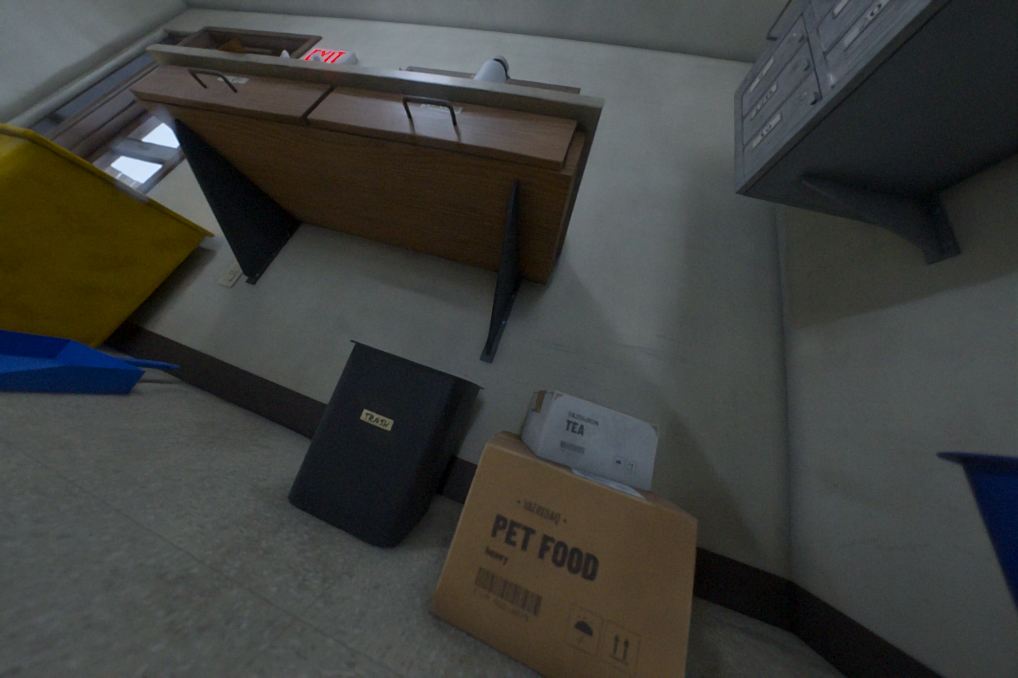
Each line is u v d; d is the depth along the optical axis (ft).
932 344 1.302
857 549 1.342
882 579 1.222
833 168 1.511
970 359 1.167
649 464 1.159
